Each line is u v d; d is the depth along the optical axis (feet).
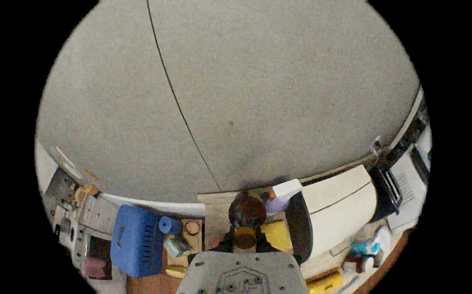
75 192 1.462
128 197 1.675
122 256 0.786
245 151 0.785
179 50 0.309
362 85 0.373
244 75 0.421
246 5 0.192
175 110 0.510
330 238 0.578
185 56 0.333
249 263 0.209
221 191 1.311
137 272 0.707
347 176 0.855
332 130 0.687
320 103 0.520
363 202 0.611
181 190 1.238
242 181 1.129
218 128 0.623
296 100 0.513
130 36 0.189
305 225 0.730
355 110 0.534
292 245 0.929
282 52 0.339
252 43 0.317
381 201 0.533
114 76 0.289
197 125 0.594
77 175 1.064
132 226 1.294
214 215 1.378
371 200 0.580
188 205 1.627
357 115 0.567
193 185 1.136
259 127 0.638
